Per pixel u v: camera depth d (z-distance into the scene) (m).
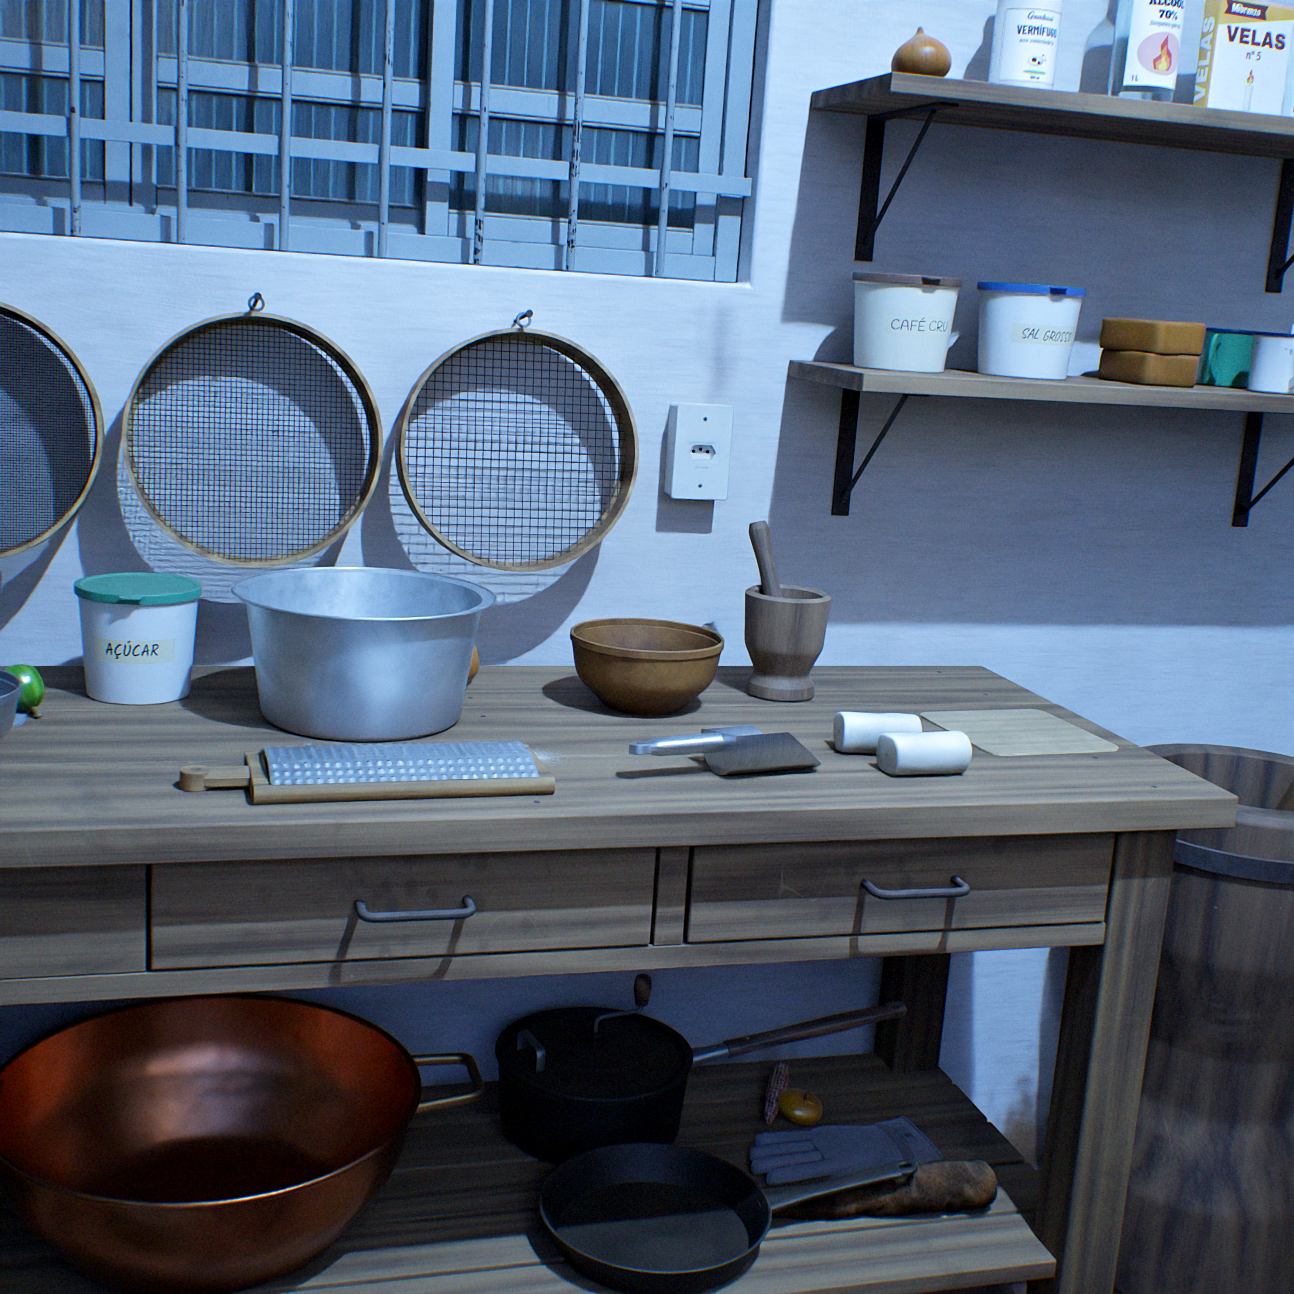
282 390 1.927
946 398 2.166
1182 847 2.025
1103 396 1.956
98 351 1.861
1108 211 2.172
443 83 1.959
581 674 1.860
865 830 1.590
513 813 1.492
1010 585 2.255
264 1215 1.582
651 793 1.578
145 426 1.893
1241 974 2.024
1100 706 2.338
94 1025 1.904
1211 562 2.337
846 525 2.166
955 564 2.224
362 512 1.985
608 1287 1.723
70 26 1.791
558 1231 1.807
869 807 1.587
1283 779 2.238
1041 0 1.937
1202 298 2.240
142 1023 1.945
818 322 2.093
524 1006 2.189
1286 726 2.436
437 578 1.862
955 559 2.222
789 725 1.862
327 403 1.945
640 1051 2.018
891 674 2.151
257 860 1.429
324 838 1.440
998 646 2.270
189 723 1.705
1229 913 2.011
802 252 2.067
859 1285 1.761
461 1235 1.797
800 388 2.106
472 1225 1.818
